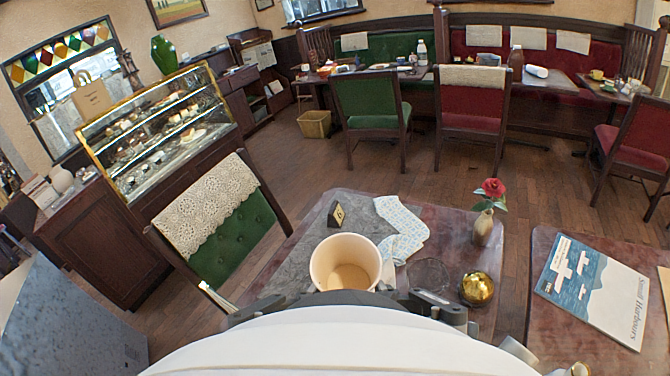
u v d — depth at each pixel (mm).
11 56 1013
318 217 774
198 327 1194
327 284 249
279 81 3801
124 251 1233
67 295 720
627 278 339
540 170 1555
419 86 2279
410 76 1778
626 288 326
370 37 2623
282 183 2154
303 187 2039
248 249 916
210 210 786
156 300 1383
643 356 217
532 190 1433
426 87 2245
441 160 1925
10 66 1051
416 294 155
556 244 483
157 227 663
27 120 1284
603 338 288
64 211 907
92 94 1087
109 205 1134
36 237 1473
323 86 2955
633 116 757
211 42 2812
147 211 1349
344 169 2117
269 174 2325
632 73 1178
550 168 1542
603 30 1316
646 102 662
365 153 2248
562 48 1599
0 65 949
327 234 710
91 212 1043
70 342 602
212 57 2856
